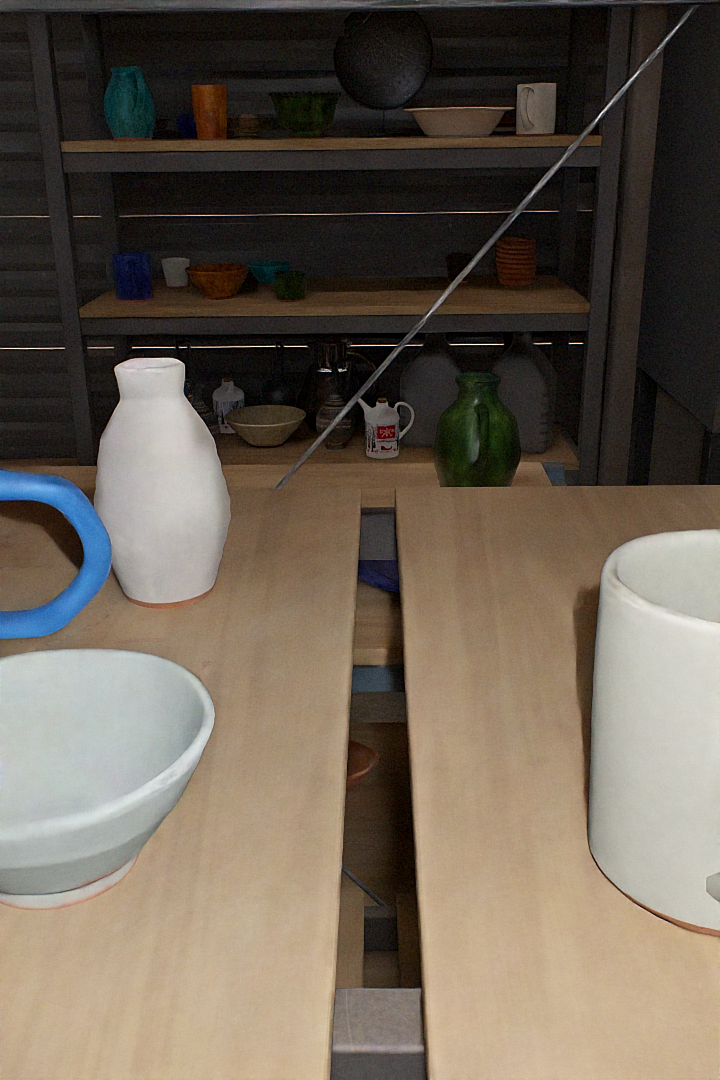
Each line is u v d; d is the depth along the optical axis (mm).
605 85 2160
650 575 351
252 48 2733
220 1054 282
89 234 2886
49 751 380
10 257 2910
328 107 2296
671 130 2513
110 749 380
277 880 346
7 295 2952
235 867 353
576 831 368
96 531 467
